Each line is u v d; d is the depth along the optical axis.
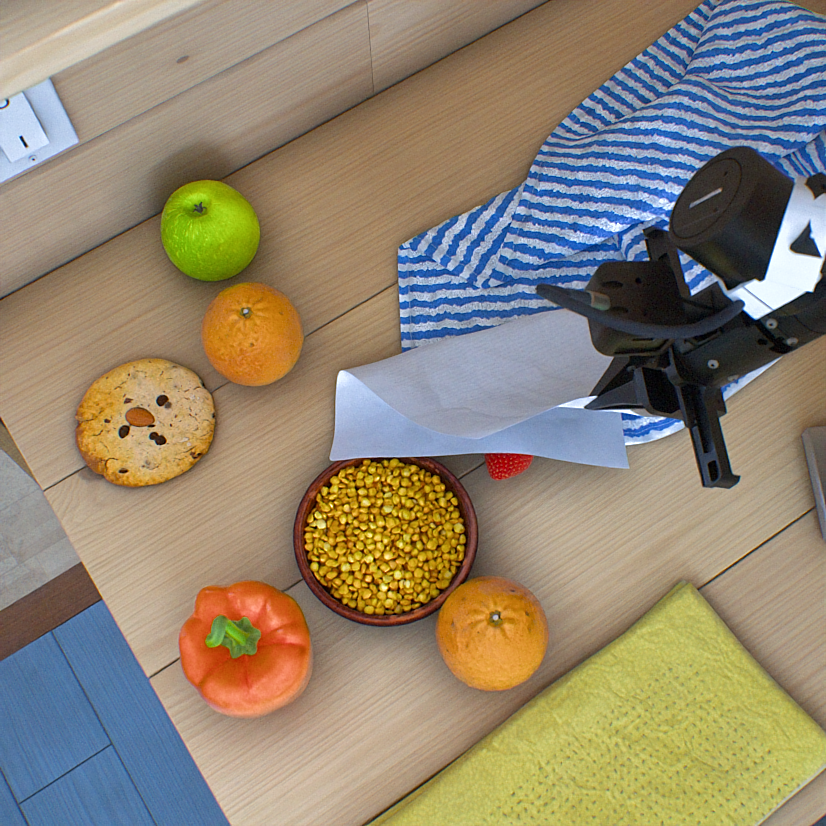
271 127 0.904
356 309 0.869
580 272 0.876
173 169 0.874
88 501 0.810
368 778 0.735
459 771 0.726
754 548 0.795
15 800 1.585
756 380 0.844
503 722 0.749
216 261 0.836
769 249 0.557
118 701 1.636
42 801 1.583
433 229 0.878
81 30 0.483
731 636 0.758
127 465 0.806
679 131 0.879
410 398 0.766
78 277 0.882
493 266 0.874
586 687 0.746
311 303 0.872
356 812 0.727
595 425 0.815
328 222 0.900
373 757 0.740
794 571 0.787
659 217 0.888
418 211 0.904
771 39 0.926
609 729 0.737
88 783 1.592
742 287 0.577
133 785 1.591
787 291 0.574
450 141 0.930
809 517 0.803
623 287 0.600
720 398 0.677
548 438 0.796
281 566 0.791
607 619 0.775
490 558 0.792
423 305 0.866
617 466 0.785
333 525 0.772
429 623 0.775
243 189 0.913
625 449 0.800
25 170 0.780
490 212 0.884
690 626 0.761
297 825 0.724
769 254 0.558
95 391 0.829
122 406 0.824
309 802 0.730
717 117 0.892
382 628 0.773
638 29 0.974
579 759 0.730
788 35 0.919
